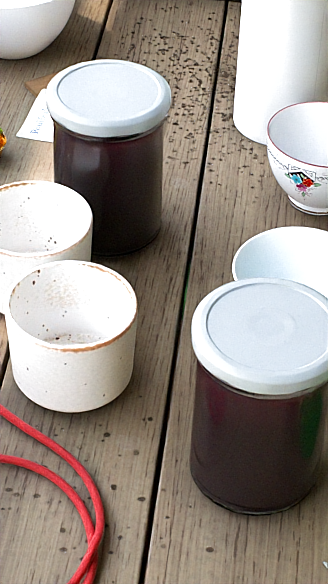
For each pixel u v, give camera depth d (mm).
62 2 1069
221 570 720
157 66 1118
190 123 1053
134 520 745
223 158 1018
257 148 1030
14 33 1068
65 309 833
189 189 985
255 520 748
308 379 670
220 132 1045
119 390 801
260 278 726
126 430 798
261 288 720
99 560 723
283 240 857
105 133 840
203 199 977
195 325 696
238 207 971
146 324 871
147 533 752
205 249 932
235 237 944
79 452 783
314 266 861
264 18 960
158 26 1171
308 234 857
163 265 917
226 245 936
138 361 844
